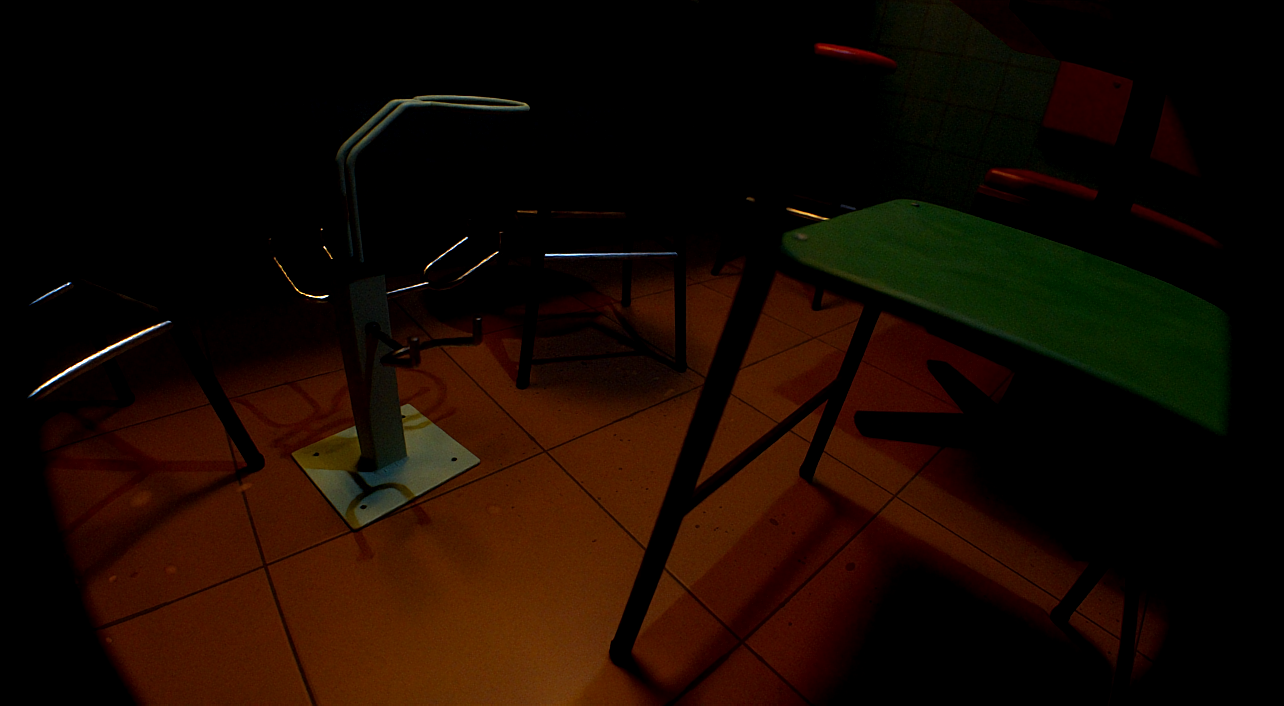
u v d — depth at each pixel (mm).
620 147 1640
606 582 629
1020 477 876
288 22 940
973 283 330
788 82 284
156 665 445
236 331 1021
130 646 451
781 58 280
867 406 1055
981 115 1534
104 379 823
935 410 1073
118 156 838
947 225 493
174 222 962
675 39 823
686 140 1812
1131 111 672
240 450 682
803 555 699
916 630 608
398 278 1338
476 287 1343
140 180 886
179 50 832
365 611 552
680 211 945
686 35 1604
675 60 837
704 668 546
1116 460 979
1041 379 882
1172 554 741
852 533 743
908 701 527
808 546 714
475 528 676
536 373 1019
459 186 1354
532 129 1416
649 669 539
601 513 725
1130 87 1165
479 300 1277
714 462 848
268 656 487
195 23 828
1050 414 1116
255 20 899
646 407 961
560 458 813
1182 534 786
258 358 948
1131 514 518
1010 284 342
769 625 600
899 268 335
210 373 619
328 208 1164
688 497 445
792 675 547
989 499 838
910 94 1677
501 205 1460
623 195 1737
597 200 1675
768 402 1025
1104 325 297
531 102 971
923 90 1642
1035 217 1149
